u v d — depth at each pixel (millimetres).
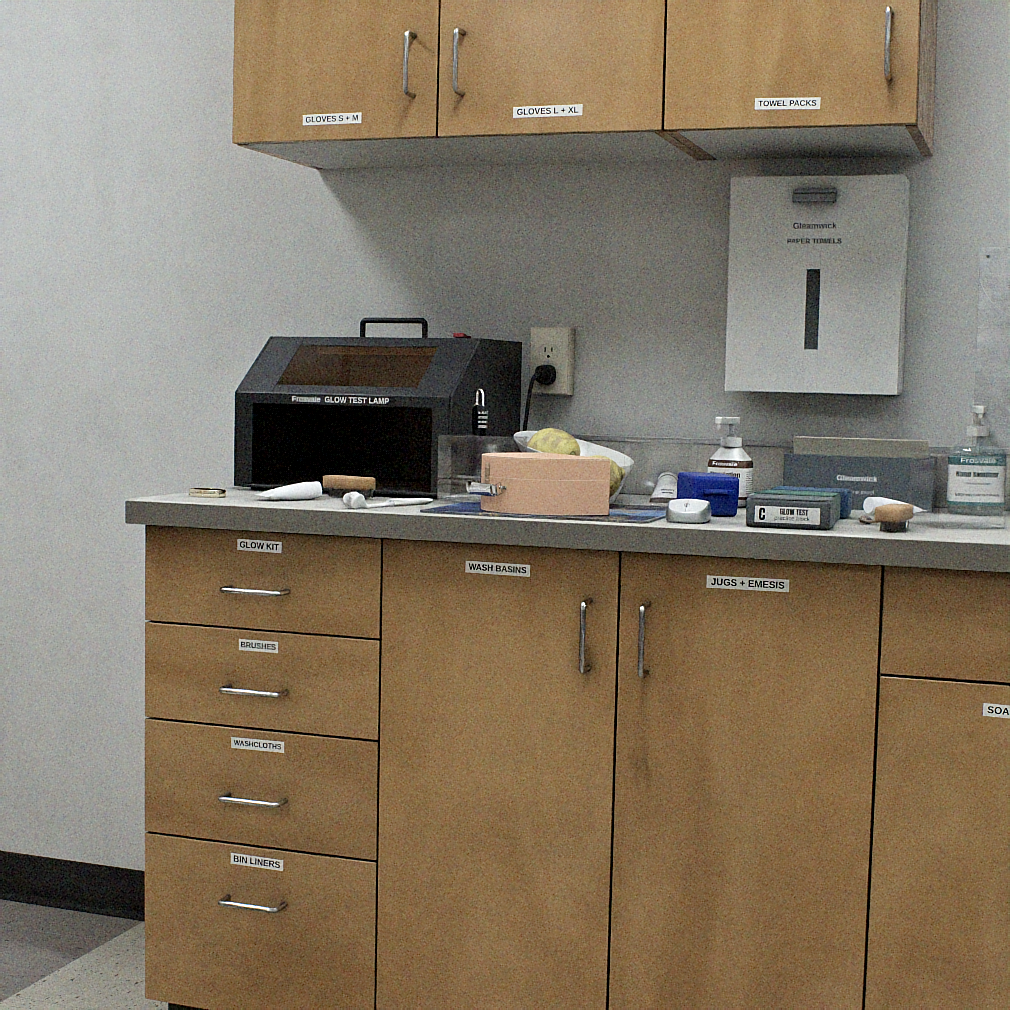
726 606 2219
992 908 2128
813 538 2141
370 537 2385
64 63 3183
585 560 2280
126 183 3154
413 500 2477
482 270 2929
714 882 2248
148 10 3116
